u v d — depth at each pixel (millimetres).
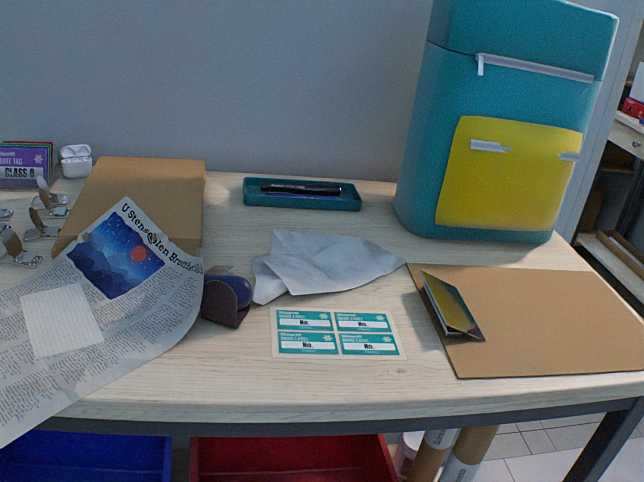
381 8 816
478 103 687
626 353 582
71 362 463
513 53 657
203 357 500
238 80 844
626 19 873
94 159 872
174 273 586
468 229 788
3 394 412
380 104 901
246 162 920
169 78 824
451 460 905
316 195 866
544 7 628
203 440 1077
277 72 847
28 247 622
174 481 1106
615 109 968
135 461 1092
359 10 813
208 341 522
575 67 677
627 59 915
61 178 812
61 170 840
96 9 748
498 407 514
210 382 472
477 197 721
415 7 822
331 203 823
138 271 593
